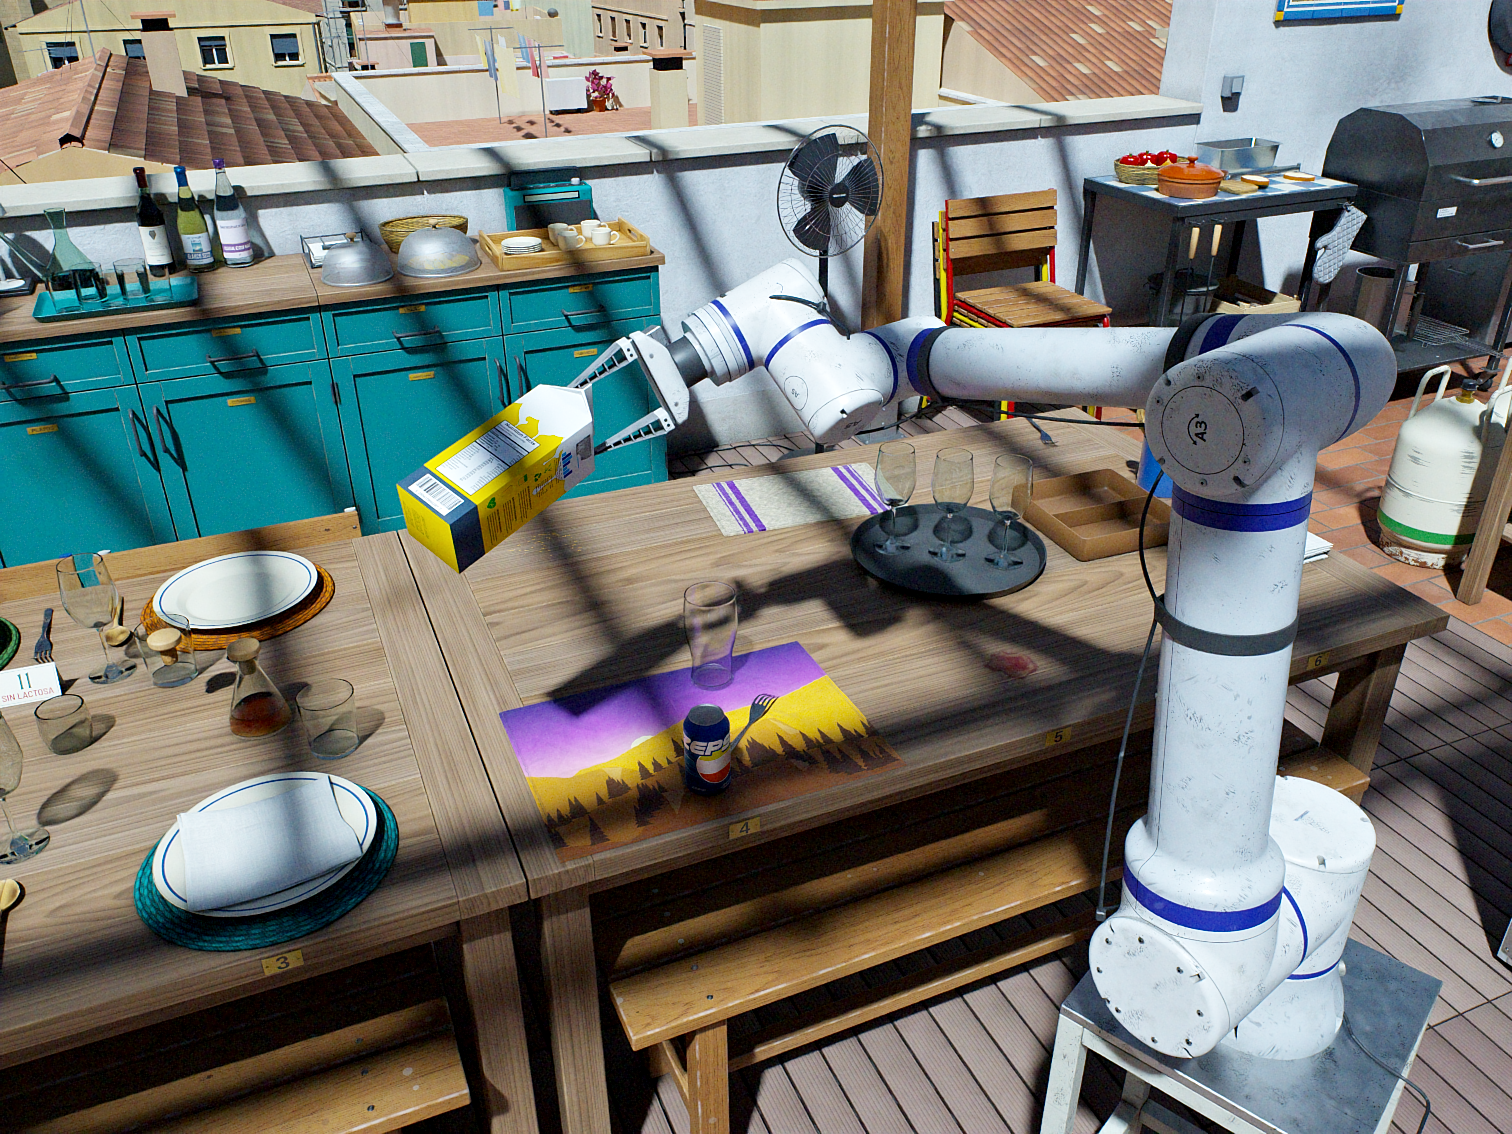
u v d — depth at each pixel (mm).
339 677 1925
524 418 1434
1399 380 5172
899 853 1993
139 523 3450
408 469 3692
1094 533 2327
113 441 3326
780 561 2248
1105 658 1953
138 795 1674
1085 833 2031
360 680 1917
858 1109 2088
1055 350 1339
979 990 2311
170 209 3556
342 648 1999
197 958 1415
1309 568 2207
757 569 2222
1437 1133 2037
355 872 1526
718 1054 1793
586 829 1604
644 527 2374
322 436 3537
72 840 1595
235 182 3612
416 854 1566
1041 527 2332
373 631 2045
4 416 3186
